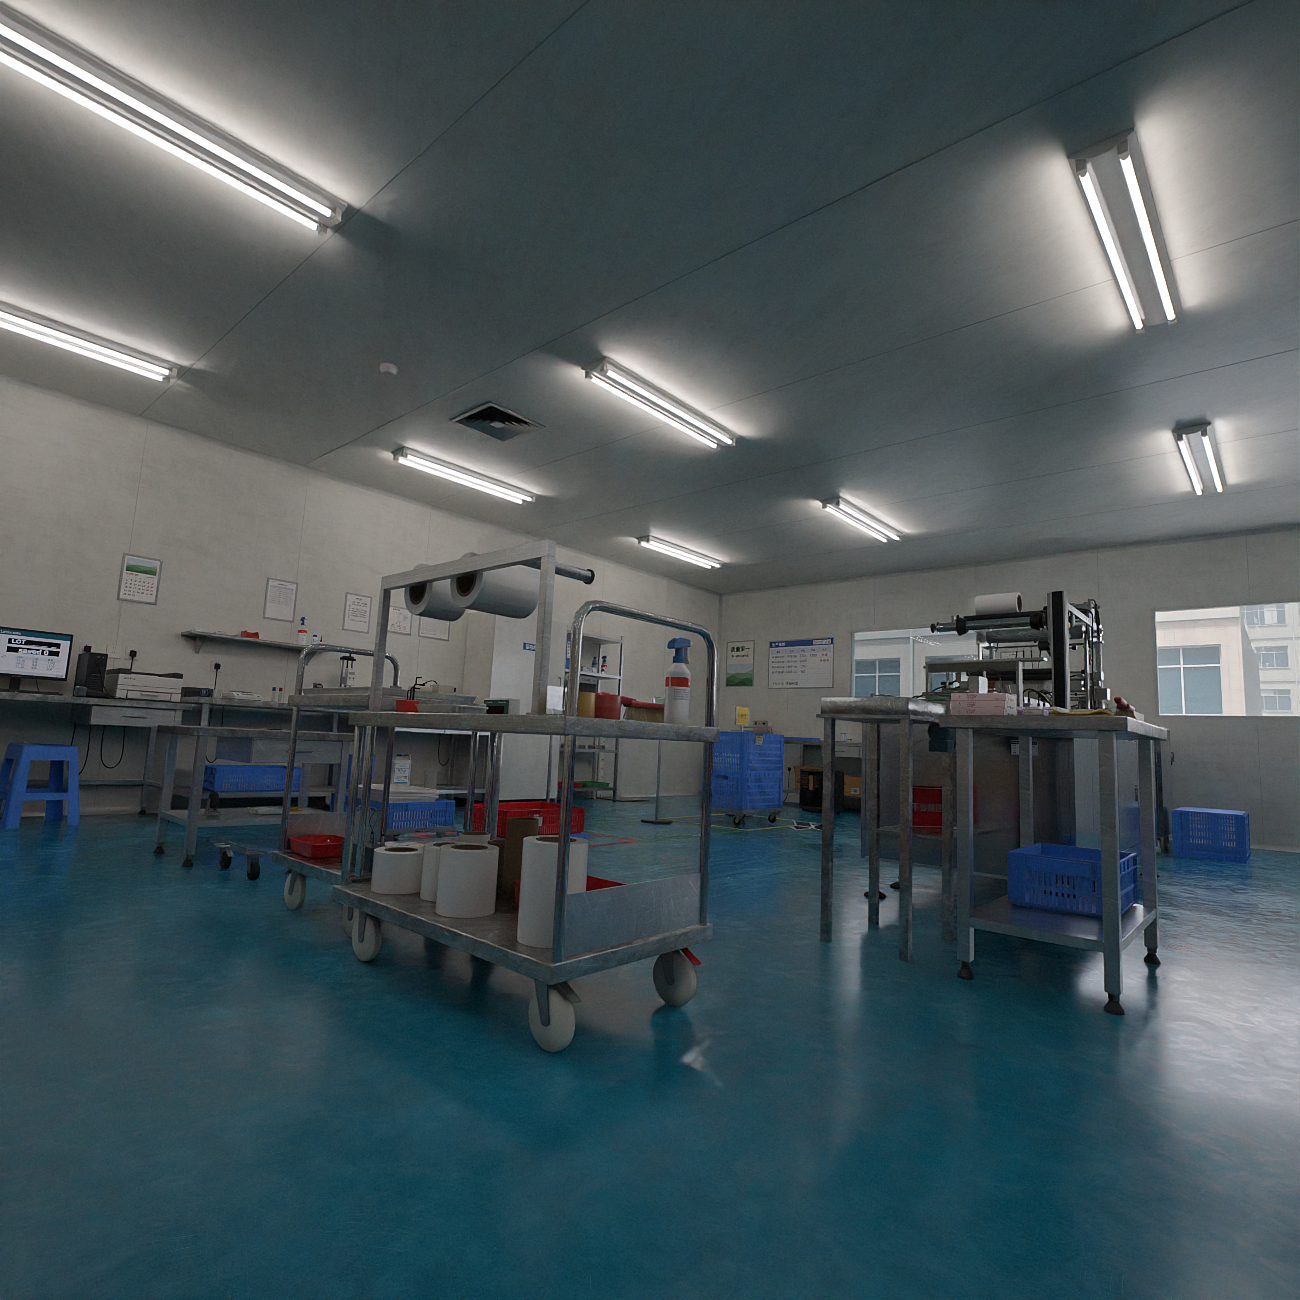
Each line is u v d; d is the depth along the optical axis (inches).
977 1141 48.81
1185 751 255.47
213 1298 32.13
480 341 154.36
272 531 226.02
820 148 100.14
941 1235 38.96
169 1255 34.59
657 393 171.90
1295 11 77.71
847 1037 65.93
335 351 161.10
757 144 100.02
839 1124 50.36
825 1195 42.14
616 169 105.72
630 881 135.08
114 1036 58.25
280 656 225.96
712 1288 34.41
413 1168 42.85
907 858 92.68
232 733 132.70
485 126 99.13
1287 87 86.69
